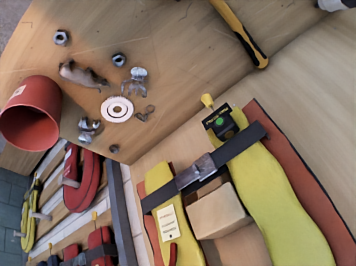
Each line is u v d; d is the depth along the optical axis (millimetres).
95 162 833
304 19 506
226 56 540
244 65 582
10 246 1126
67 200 847
